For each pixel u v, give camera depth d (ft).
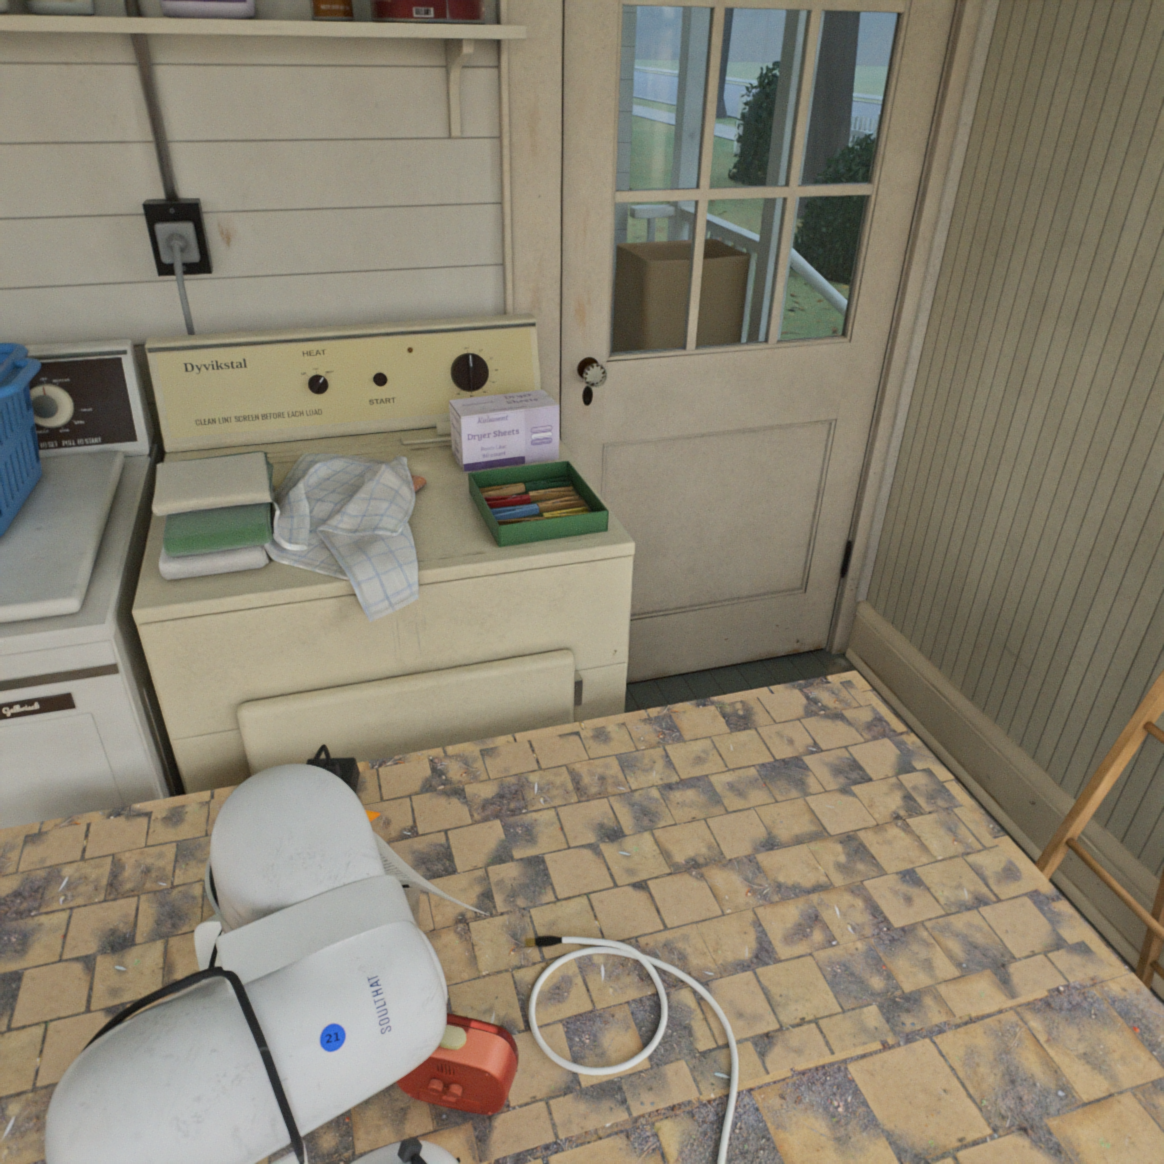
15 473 4.238
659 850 3.552
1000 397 6.380
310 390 5.250
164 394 5.064
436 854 3.516
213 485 4.125
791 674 8.376
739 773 3.928
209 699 4.082
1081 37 5.349
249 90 5.026
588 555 4.288
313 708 4.139
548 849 3.547
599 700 4.786
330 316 5.769
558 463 4.841
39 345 4.922
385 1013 1.315
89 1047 1.258
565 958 3.113
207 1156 1.196
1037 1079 2.806
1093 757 6.021
